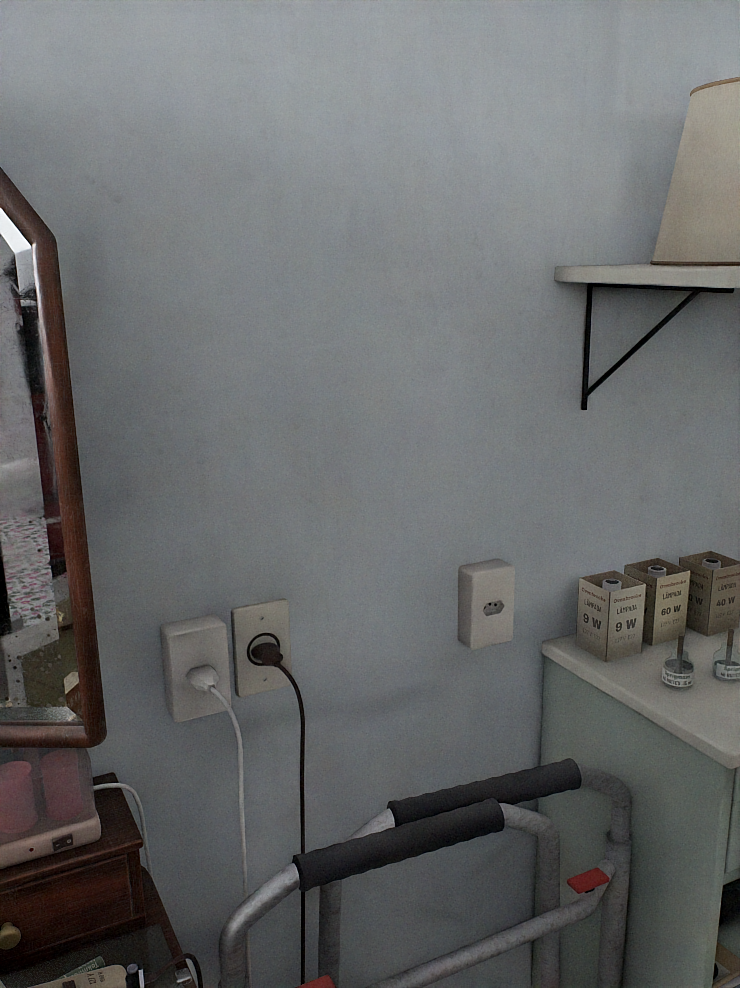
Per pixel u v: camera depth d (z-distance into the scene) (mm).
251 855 1212
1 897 897
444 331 1162
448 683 1299
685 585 1323
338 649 1200
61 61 892
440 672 1288
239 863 1207
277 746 1191
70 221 929
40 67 885
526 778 1073
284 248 1039
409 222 1104
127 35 914
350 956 1334
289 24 984
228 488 1076
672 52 1223
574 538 1345
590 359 1281
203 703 1087
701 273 993
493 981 1489
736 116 1046
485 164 1133
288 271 1048
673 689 1189
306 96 1011
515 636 1337
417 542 1218
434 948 1409
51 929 930
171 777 1130
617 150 1219
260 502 1099
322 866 931
